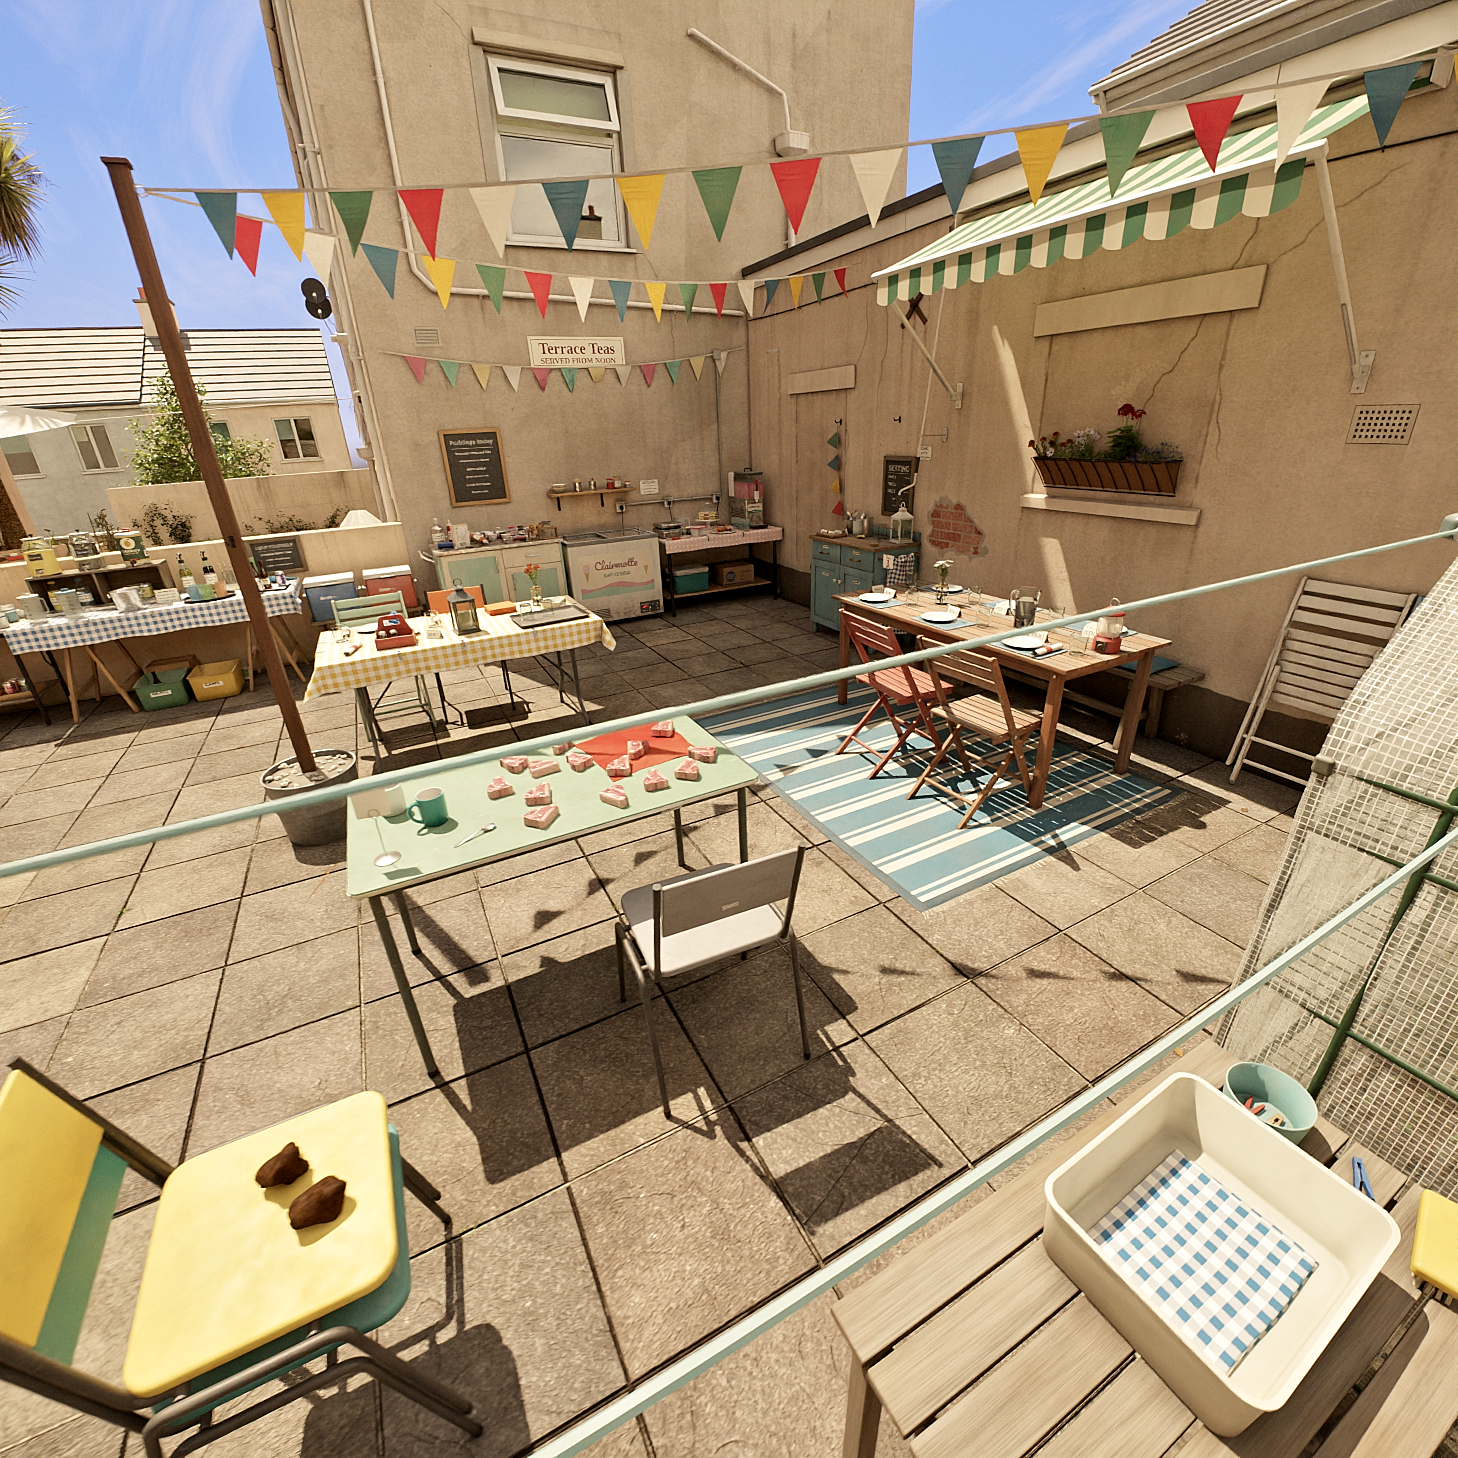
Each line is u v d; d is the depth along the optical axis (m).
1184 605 3.600
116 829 3.400
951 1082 1.923
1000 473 4.463
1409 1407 0.783
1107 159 2.016
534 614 4.112
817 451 6.182
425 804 1.899
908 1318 0.910
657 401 6.582
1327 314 2.774
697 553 7.360
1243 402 3.132
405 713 4.710
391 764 3.974
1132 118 1.958
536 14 5.071
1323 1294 0.898
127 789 3.808
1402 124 2.423
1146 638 3.227
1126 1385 0.828
